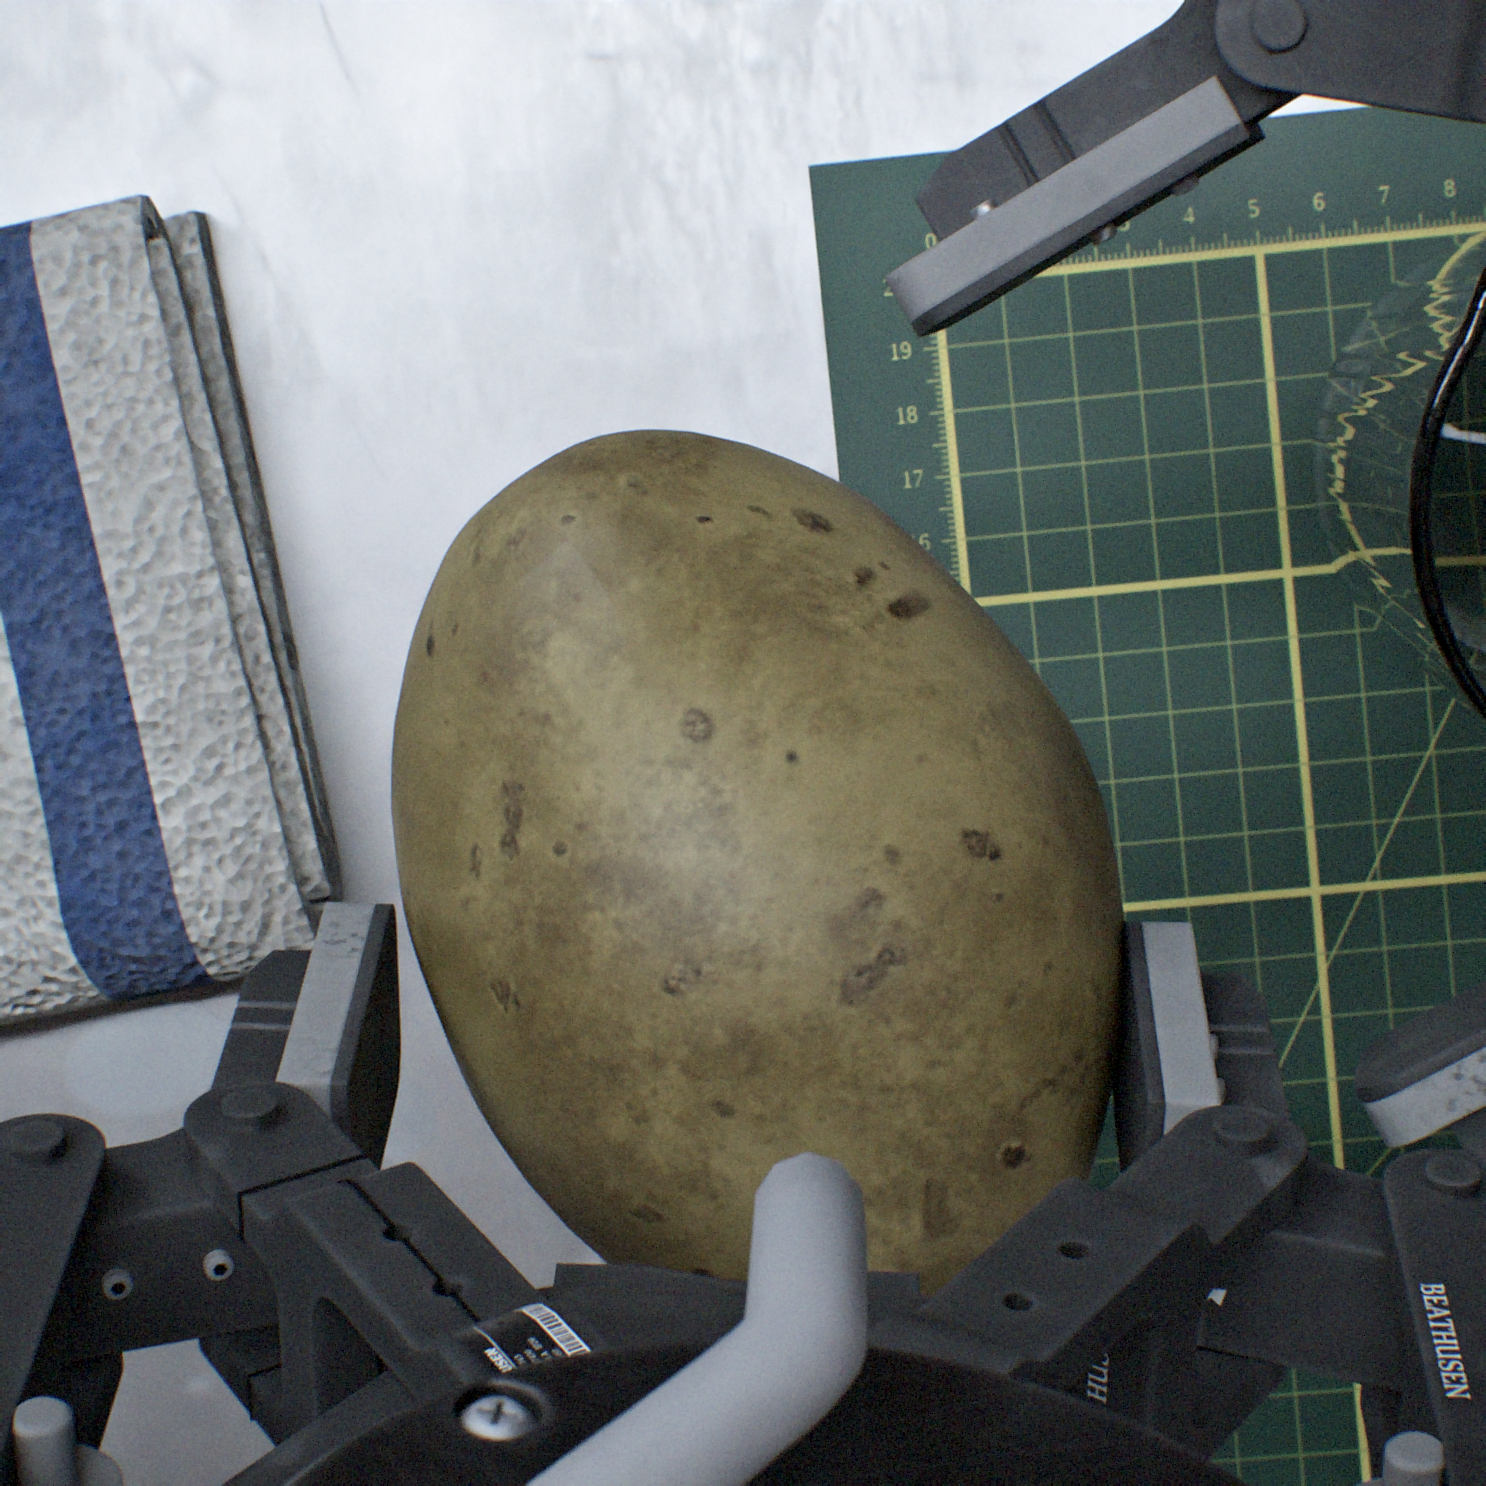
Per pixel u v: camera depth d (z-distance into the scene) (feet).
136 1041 1.932
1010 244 1.136
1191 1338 1.021
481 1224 1.928
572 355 1.879
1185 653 1.859
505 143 1.871
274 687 1.840
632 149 1.866
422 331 1.884
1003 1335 0.950
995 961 1.123
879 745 1.124
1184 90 1.131
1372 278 1.833
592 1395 0.570
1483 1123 1.160
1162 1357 1.006
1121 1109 1.188
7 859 1.828
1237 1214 1.031
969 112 1.851
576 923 1.113
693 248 1.869
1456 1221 1.030
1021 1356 0.932
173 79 1.882
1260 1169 1.052
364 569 1.899
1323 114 1.827
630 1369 0.577
